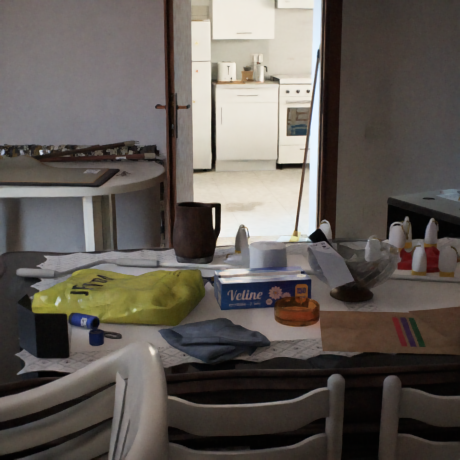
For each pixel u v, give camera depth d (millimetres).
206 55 8026
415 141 5254
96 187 4067
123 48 4894
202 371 1782
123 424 1369
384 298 2231
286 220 6414
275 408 1662
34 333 1837
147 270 2476
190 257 2510
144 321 2027
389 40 5074
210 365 1811
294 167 8604
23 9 4772
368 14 5020
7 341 1945
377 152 5241
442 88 5190
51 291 2151
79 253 2644
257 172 8338
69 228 5121
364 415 1785
